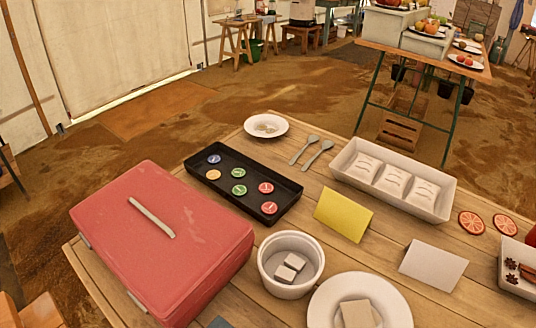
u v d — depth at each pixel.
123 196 0.386
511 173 1.738
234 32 3.431
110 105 2.485
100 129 2.130
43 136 2.010
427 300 0.337
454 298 0.334
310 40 4.238
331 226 0.444
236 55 3.047
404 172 0.524
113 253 0.308
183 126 2.154
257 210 0.471
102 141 1.987
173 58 2.859
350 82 2.948
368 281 0.348
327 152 0.611
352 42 4.465
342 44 4.304
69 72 2.004
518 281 0.339
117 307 0.325
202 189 0.514
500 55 4.192
